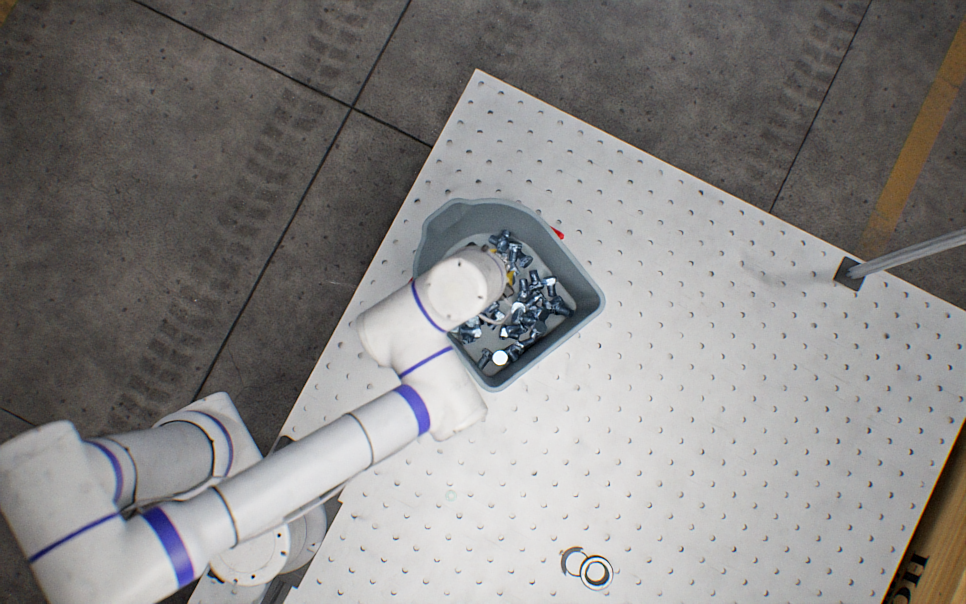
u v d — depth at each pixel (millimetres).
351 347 2186
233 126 3091
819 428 2164
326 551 2131
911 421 2166
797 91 3105
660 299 2200
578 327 1929
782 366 2181
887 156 3079
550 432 2163
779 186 3067
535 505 2143
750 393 2173
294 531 1861
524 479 2150
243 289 3027
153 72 3113
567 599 2118
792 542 2133
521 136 2246
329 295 3024
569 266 1995
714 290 2202
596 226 2220
